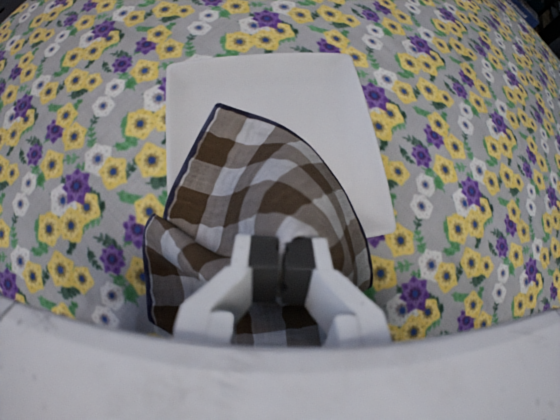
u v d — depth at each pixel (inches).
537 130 9.92
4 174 6.55
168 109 7.11
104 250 6.69
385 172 8.12
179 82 7.44
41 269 6.26
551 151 9.86
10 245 6.19
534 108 10.26
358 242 6.71
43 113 7.14
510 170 9.00
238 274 3.02
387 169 8.15
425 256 7.77
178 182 6.77
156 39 8.15
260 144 7.15
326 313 3.12
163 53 8.06
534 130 9.87
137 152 7.32
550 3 21.82
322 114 7.90
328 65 8.19
